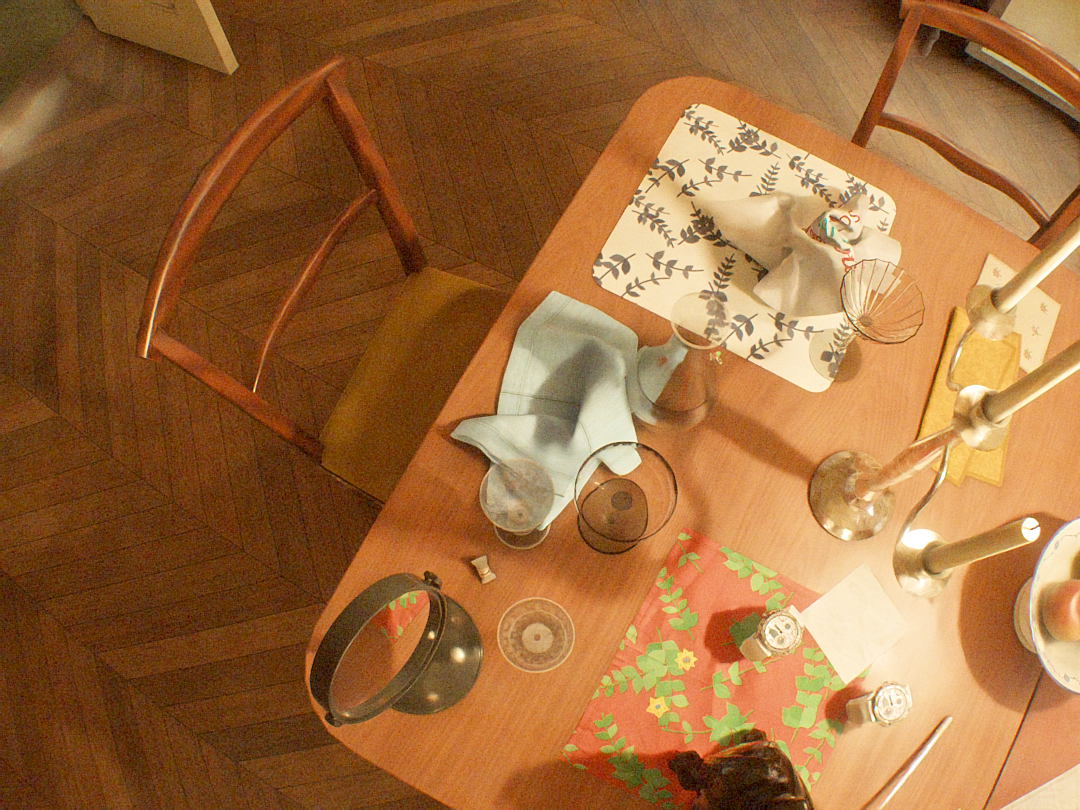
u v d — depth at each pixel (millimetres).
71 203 1932
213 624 1582
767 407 963
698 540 910
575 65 2062
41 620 1564
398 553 903
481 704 848
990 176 1182
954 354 746
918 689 848
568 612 883
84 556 1619
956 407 621
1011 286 632
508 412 953
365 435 1244
